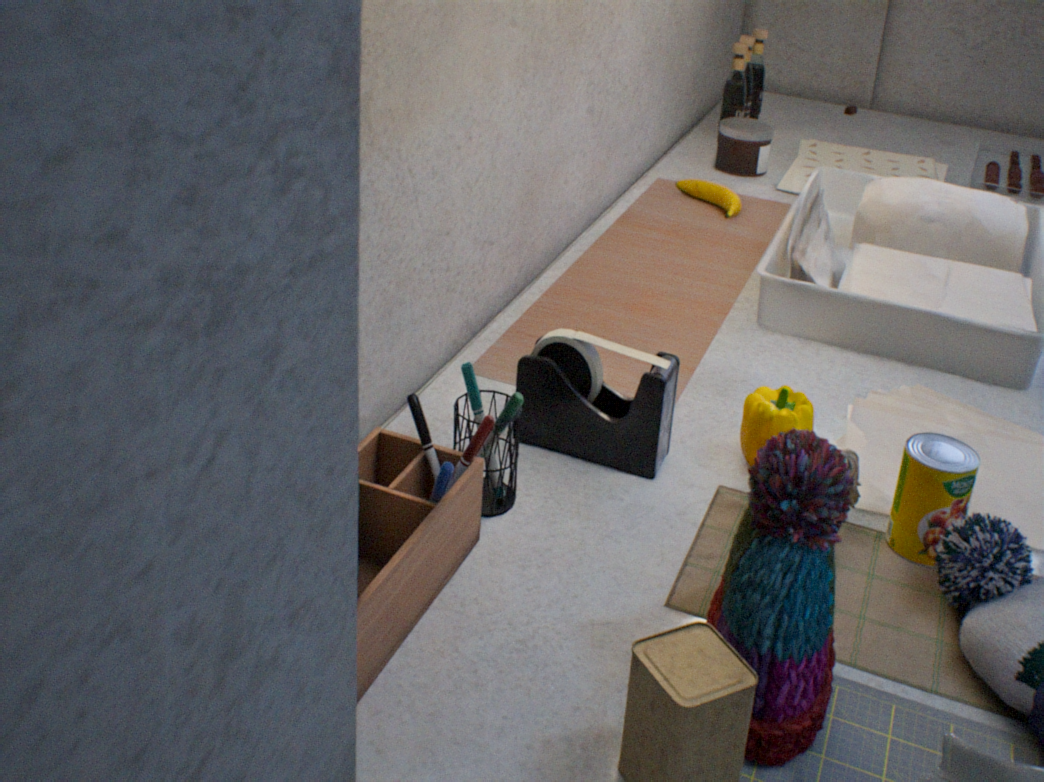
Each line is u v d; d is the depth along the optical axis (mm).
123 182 322
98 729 360
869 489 1319
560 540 1194
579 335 1318
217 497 399
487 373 1508
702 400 1490
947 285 1714
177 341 360
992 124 2882
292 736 491
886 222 1984
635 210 2126
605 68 1940
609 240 1977
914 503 1183
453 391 1461
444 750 927
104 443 336
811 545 925
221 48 352
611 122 2037
